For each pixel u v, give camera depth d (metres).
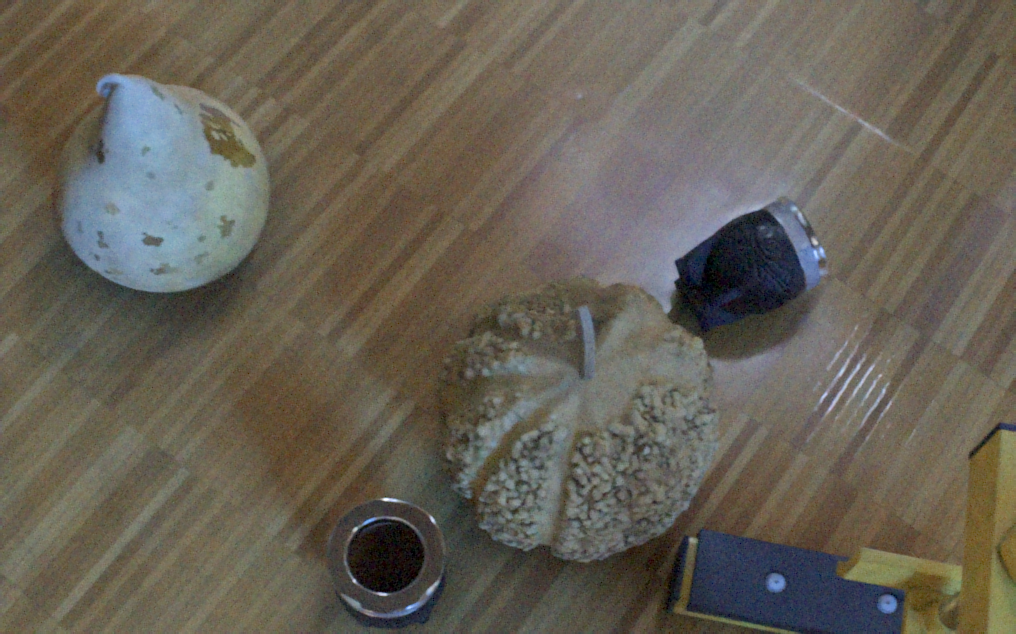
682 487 0.956
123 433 1.109
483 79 1.270
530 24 1.299
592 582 1.072
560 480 0.935
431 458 1.111
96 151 1.034
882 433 1.134
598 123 1.254
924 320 1.180
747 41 1.301
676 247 1.202
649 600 1.067
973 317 1.183
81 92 1.250
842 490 1.111
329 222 1.200
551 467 0.930
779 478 1.114
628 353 0.955
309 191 1.212
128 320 1.153
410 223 1.202
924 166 1.248
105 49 1.271
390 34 1.289
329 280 1.176
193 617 1.047
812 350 1.164
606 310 0.982
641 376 0.950
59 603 1.047
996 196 1.238
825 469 1.118
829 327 1.174
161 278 1.088
